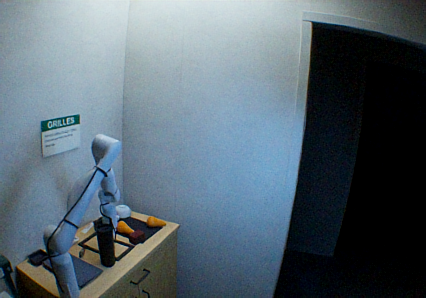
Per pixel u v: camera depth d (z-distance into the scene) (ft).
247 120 5.319
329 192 9.513
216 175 5.742
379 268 8.774
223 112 5.444
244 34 5.016
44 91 4.120
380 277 8.221
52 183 4.564
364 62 8.245
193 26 5.303
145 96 5.944
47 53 3.998
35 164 4.156
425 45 3.799
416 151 18.227
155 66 5.735
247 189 5.579
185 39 5.409
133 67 5.913
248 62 5.099
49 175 4.481
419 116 17.668
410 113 17.785
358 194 16.038
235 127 5.422
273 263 5.645
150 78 5.825
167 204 6.275
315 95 9.082
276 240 5.527
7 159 3.582
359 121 8.687
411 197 15.236
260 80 5.093
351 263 9.317
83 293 3.571
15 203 3.781
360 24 4.225
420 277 7.577
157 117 5.940
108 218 4.578
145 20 5.612
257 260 5.806
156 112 5.926
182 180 6.026
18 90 3.605
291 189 5.235
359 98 8.545
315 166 9.525
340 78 8.683
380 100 18.528
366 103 18.994
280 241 5.502
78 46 4.622
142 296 4.885
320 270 9.037
